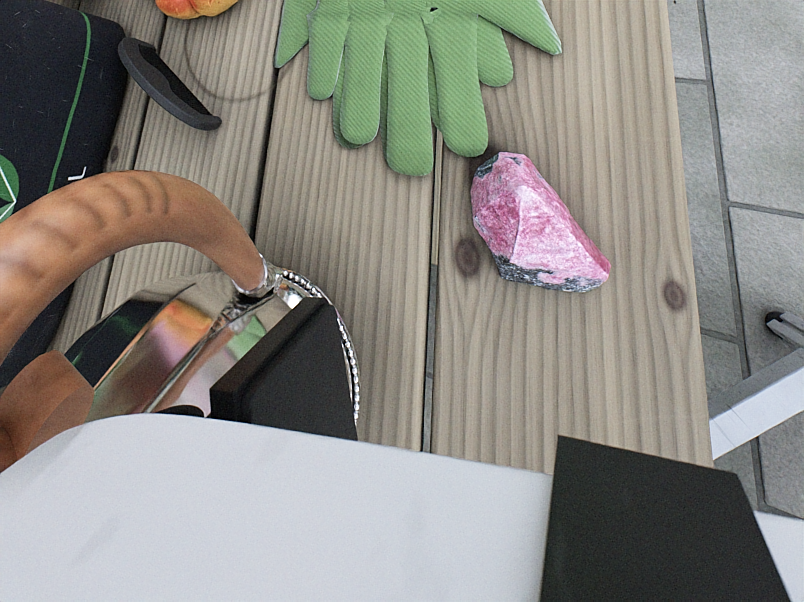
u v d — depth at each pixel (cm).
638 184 18.3
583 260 16.7
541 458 17.0
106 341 13.9
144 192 8.3
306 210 23.7
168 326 14.0
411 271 20.7
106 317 15.6
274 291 17.2
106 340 13.9
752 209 75.0
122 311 15.3
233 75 28.2
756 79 79.6
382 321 20.6
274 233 24.0
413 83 22.8
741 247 74.0
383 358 20.1
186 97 27.2
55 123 26.0
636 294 17.3
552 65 20.9
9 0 24.0
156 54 31.2
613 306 17.4
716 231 75.9
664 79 19.0
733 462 67.4
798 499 63.9
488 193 18.5
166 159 28.4
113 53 30.3
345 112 23.9
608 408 16.6
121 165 29.8
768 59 79.8
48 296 6.5
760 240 73.3
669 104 18.6
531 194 16.9
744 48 81.6
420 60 23.0
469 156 20.8
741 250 73.9
